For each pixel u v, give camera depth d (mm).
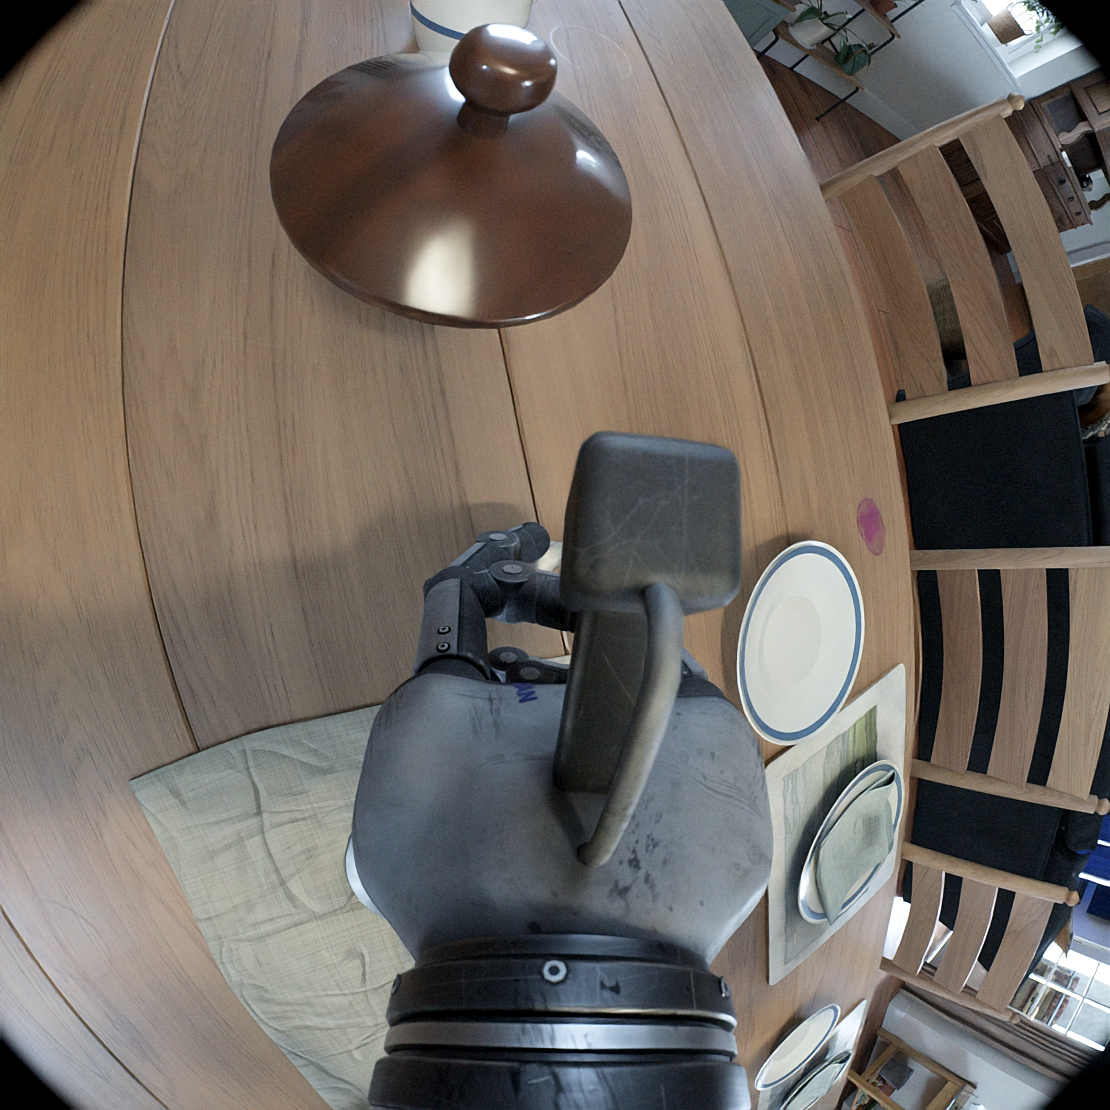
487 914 59
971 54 1183
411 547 222
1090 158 1606
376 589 216
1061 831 1134
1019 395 428
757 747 98
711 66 313
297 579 201
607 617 59
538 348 246
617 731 67
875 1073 1840
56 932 132
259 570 194
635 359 271
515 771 76
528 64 57
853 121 1792
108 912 150
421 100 72
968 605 570
